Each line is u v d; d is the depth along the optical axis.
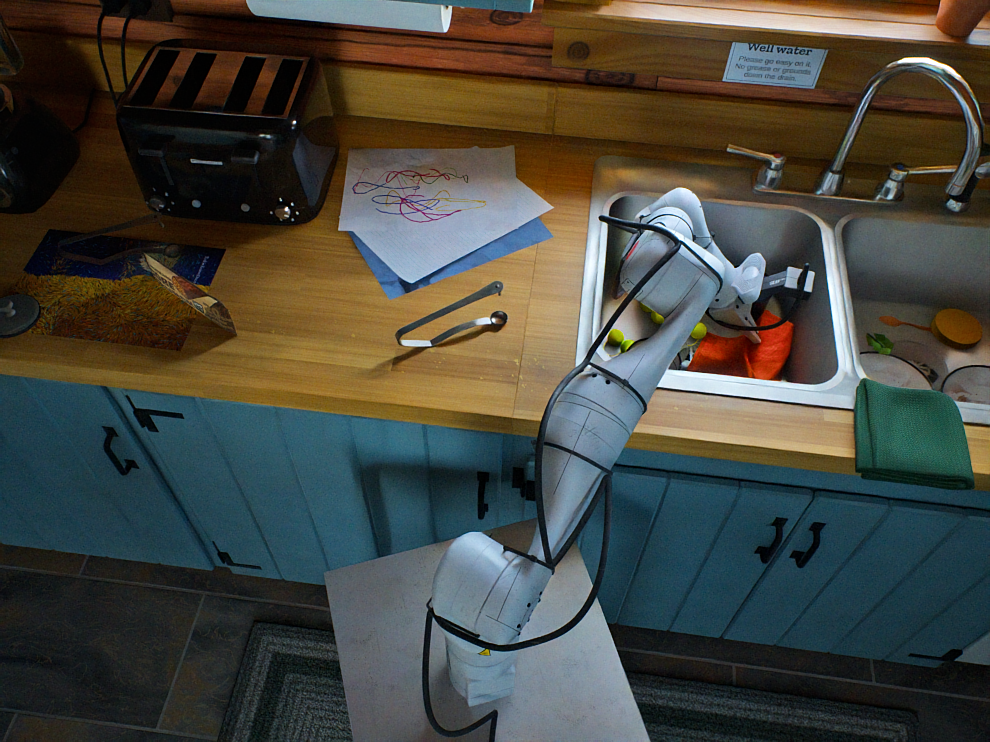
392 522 1.572
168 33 1.532
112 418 1.394
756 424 1.192
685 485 1.326
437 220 1.421
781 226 1.471
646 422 1.192
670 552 1.521
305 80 1.331
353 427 1.317
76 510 1.718
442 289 1.333
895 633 1.674
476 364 1.248
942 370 1.485
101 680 1.870
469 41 1.485
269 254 1.372
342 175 1.486
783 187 1.458
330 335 1.276
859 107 1.325
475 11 1.406
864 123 1.454
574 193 1.467
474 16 1.414
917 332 1.535
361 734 1.098
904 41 1.302
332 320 1.293
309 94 1.324
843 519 1.346
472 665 1.004
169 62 1.433
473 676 1.038
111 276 1.338
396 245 1.386
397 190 1.463
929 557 1.408
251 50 1.375
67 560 2.032
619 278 1.101
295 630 1.929
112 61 1.556
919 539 1.365
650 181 1.482
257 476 1.494
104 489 1.625
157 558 1.874
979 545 1.355
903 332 1.534
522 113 1.527
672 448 1.202
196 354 1.252
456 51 1.491
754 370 1.460
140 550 1.848
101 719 1.822
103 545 1.853
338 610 1.193
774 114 1.462
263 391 1.223
